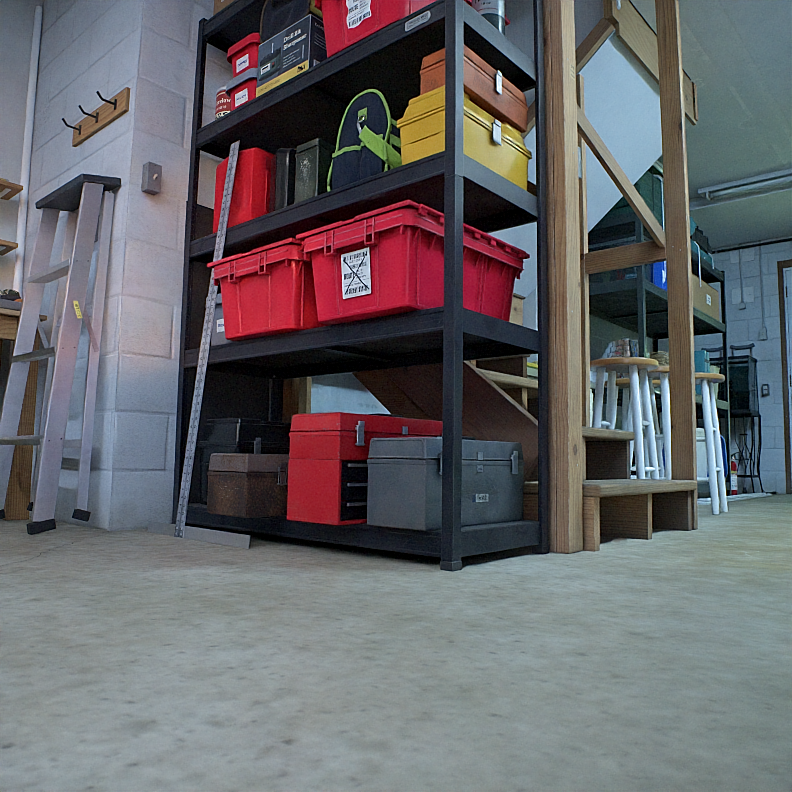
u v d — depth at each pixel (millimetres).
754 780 531
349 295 1814
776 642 959
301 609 1155
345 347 2192
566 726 651
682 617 1123
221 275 2170
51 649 871
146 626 1010
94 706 676
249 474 1894
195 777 531
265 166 2399
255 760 565
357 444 1780
